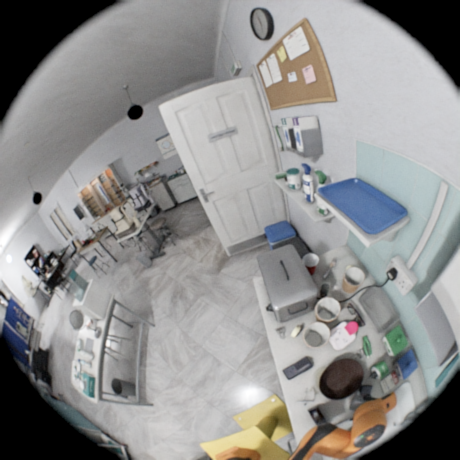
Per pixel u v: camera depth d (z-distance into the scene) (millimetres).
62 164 2339
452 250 147
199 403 826
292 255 639
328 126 591
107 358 1229
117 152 3397
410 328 300
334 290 651
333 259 748
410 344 265
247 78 1022
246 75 1121
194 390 949
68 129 1260
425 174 212
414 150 225
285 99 801
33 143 587
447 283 104
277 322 630
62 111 722
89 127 1894
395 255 427
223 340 1361
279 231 1732
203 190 1622
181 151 1346
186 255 2561
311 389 346
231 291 1816
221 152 1442
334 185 548
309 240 1488
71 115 996
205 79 2732
